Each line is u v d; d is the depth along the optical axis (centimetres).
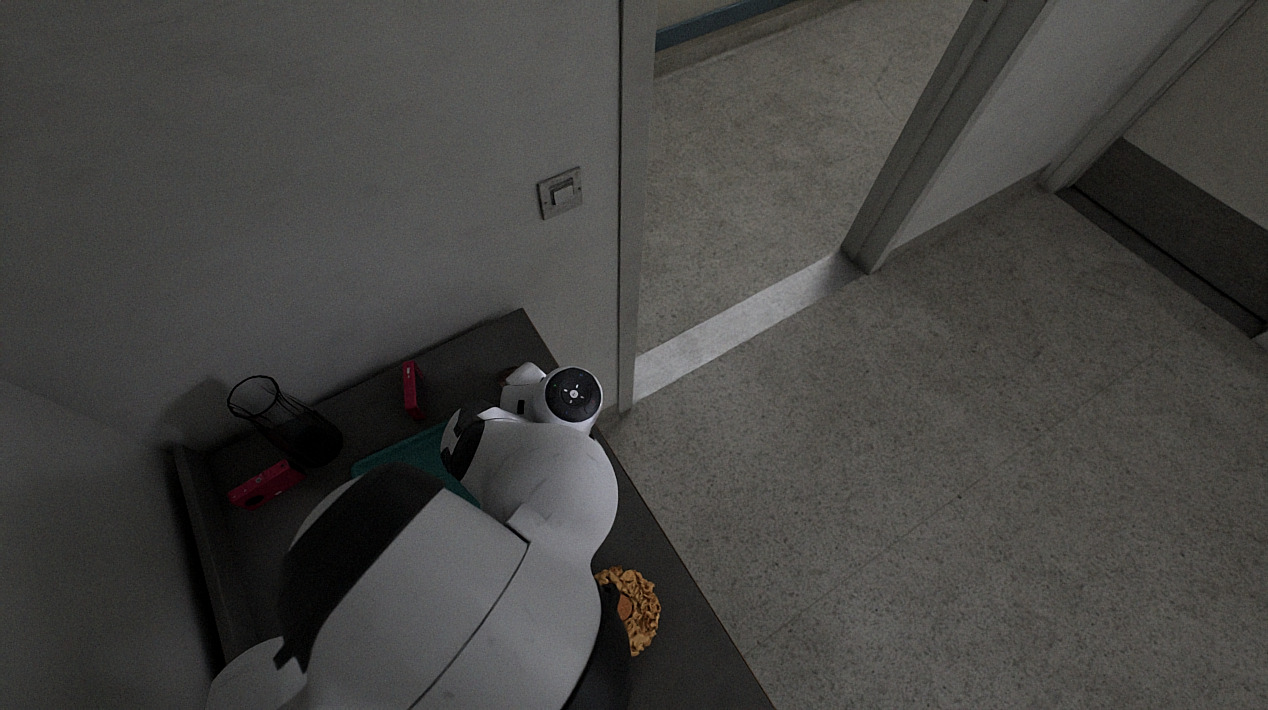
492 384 104.4
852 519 184.5
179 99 57.9
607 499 39.3
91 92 54.1
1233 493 193.4
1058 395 208.8
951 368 212.8
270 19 56.8
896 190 200.5
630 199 108.9
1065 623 172.0
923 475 192.5
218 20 54.7
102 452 80.4
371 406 101.5
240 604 83.6
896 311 224.3
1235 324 226.1
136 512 80.5
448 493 34.4
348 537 29.1
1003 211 251.8
